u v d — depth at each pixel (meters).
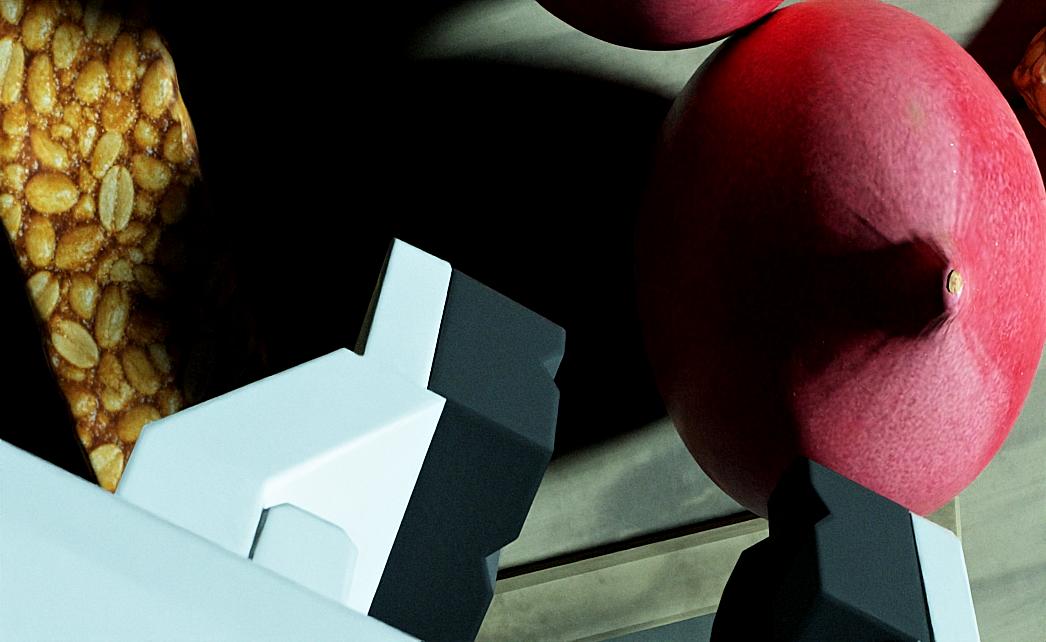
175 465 0.087
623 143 0.347
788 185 0.265
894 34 0.273
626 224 0.353
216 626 0.069
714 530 0.362
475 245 0.347
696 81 0.290
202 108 0.328
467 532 0.111
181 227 0.319
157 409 0.325
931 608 0.116
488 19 0.336
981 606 0.387
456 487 0.109
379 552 0.110
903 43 0.272
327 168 0.336
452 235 0.344
